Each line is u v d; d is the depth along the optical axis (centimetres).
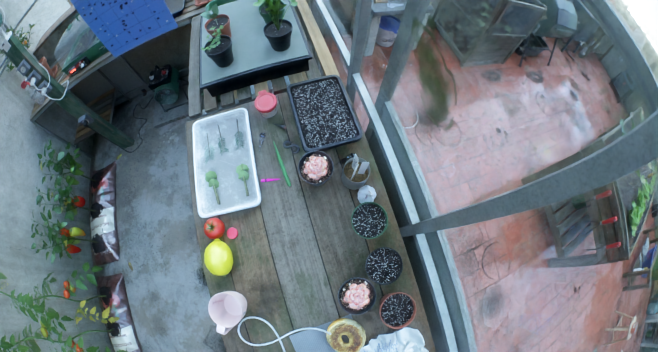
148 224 139.8
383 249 55.2
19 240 58.6
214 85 68.4
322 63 80.0
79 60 79.2
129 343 105.7
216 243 56.3
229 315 54.3
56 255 92.2
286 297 57.5
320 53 81.5
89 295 111.7
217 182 65.2
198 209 61.8
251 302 56.9
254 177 64.7
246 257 60.5
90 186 139.7
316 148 63.7
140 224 139.6
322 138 65.3
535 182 21.5
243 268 59.6
